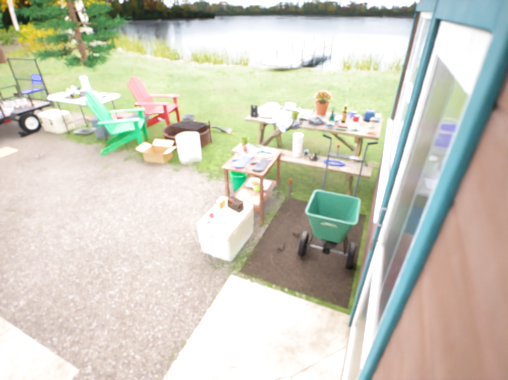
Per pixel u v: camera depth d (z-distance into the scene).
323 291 2.410
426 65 1.111
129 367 1.887
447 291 0.367
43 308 2.256
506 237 0.254
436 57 0.987
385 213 1.521
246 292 2.404
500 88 0.336
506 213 0.263
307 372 1.866
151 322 2.167
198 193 3.687
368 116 3.736
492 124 0.342
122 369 1.875
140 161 4.463
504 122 0.311
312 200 2.467
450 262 0.380
